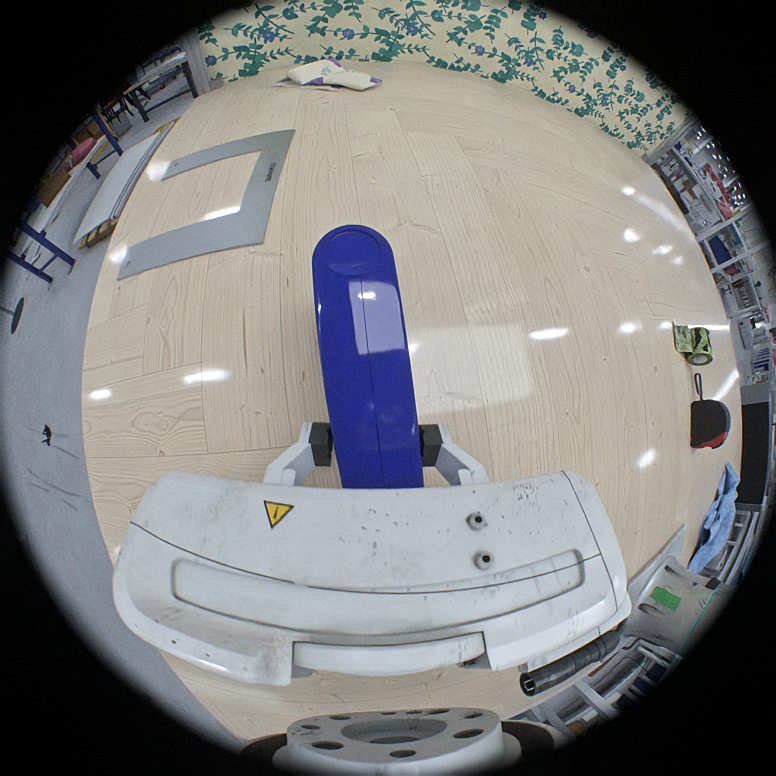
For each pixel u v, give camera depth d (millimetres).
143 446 158
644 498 208
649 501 209
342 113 240
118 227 179
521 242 229
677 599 115
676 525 213
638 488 208
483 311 209
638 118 278
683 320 273
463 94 291
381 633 51
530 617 50
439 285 208
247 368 181
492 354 204
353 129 234
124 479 149
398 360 121
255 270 192
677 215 390
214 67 188
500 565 68
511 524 81
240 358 181
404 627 53
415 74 294
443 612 57
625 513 201
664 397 233
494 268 218
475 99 291
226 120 222
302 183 211
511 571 67
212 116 223
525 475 193
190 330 178
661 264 285
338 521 80
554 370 210
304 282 195
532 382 206
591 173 295
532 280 222
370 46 251
